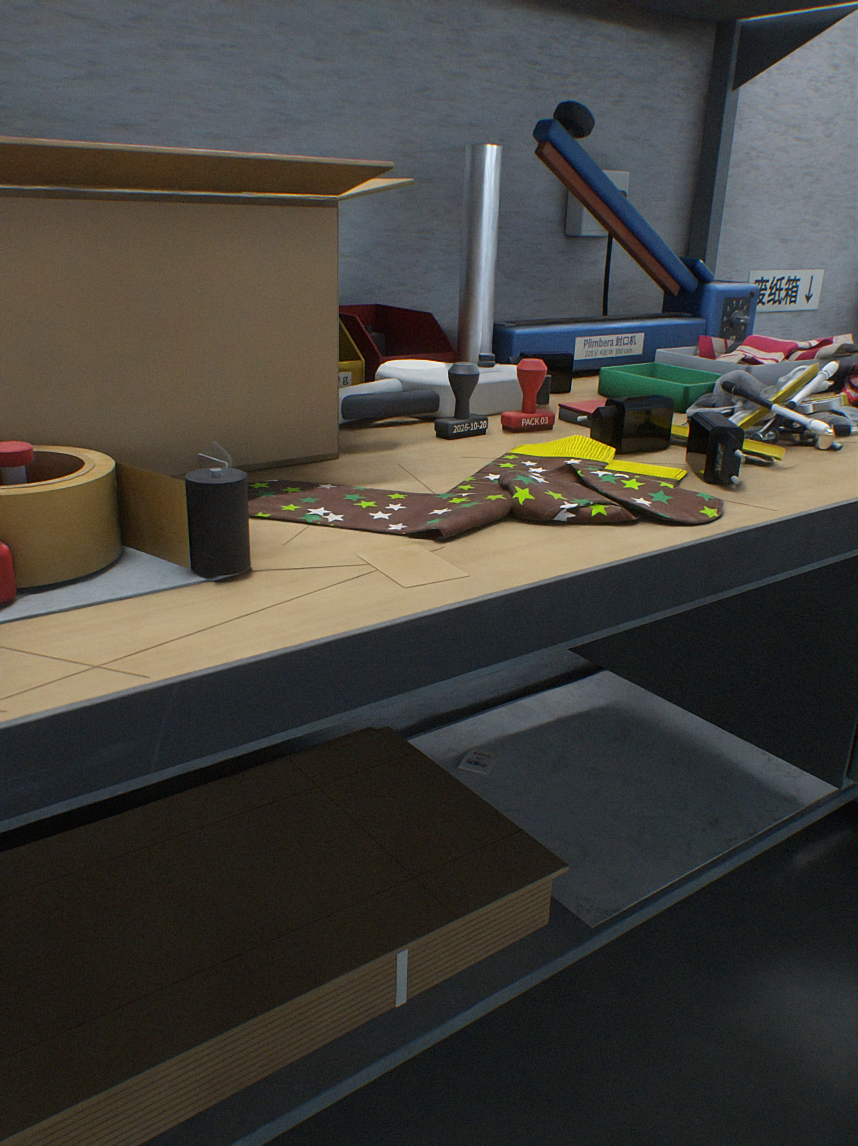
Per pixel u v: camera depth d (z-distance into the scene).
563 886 1.121
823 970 1.286
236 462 0.702
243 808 1.096
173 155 0.543
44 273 0.585
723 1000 1.231
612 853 1.181
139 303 0.624
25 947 0.883
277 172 0.604
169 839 1.039
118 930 0.907
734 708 1.028
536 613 0.520
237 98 1.026
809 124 1.601
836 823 1.601
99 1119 0.766
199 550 0.499
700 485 0.717
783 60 1.515
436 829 1.071
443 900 0.961
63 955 0.875
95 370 0.621
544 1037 1.167
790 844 1.543
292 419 0.719
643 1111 1.075
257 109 1.042
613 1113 1.071
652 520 0.631
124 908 0.936
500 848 1.042
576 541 0.586
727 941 1.332
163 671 0.407
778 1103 1.090
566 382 1.055
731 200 1.544
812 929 1.360
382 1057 0.890
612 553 0.567
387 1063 0.894
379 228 1.177
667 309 1.320
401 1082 1.100
